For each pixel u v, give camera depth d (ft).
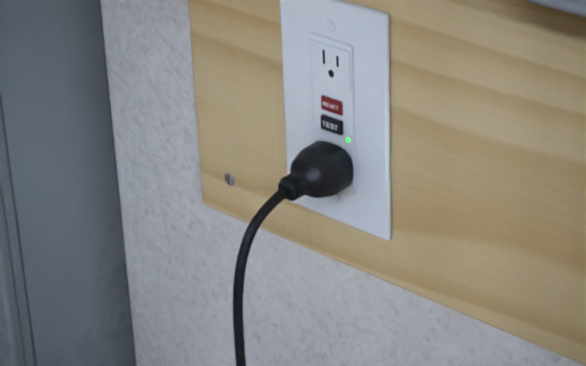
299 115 3.374
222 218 3.801
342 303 3.625
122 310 4.173
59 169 3.855
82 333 4.082
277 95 3.421
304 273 3.675
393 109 3.206
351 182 3.330
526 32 2.909
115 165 3.997
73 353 4.078
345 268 3.573
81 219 3.961
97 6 3.796
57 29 3.721
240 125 3.538
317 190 3.274
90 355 4.129
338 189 3.300
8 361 3.944
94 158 3.934
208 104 3.585
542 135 2.974
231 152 3.594
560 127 2.938
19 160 3.749
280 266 3.723
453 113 3.102
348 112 3.268
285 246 3.684
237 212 3.659
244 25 3.408
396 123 3.215
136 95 3.846
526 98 2.966
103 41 3.844
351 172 3.312
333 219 3.449
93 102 3.877
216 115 3.581
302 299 3.715
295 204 3.514
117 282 4.127
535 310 3.151
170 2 3.634
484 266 3.199
